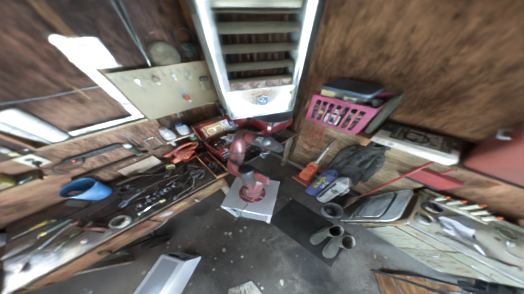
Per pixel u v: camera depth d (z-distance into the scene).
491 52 0.640
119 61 0.887
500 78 0.673
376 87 0.882
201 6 0.597
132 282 1.383
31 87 0.757
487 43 0.631
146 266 1.473
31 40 0.669
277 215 1.843
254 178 0.940
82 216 1.068
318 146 1.773
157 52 0.910
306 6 0.697
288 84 1.053
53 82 0.789
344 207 1.813
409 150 0.842
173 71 1.019
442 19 0.657
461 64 0.712
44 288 1.357
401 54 0.812
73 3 0.670
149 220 1.119
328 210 1.858
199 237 1.666
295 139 1.994
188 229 1.731
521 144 0.598
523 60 0.609
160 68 0.962
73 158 0.981
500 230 1.083
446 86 0.793
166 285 1.104
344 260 1.497
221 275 1.416
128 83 0.914
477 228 1.094
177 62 0.996
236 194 1.274
